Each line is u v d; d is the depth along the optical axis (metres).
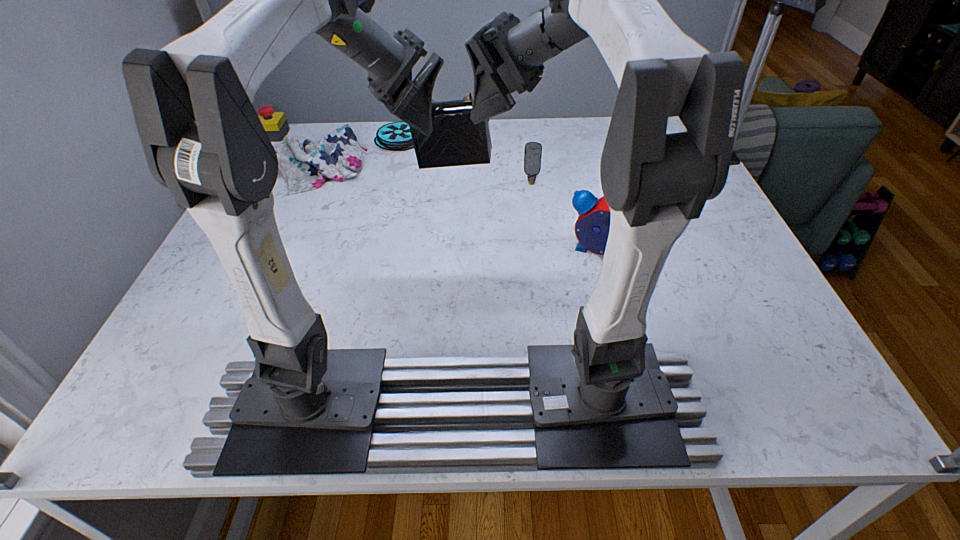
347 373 0.736
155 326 0.870
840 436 0.699
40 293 0.906
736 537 1.221
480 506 1.494
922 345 1.896
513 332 0.846
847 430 0.706
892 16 3.207
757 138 1.573
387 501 1.509
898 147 2.943
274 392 0.636
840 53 4.007
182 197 0.456
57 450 0.706
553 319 0.865
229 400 0.713
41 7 0.918
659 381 0.705
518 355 0.811
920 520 1.445
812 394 0.749
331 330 0.856
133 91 0.410
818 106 1.734
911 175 2.728
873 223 2.025
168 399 0.763
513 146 1.299
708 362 0.794
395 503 1.505
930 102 2.938
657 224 0.446
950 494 1.496
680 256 0.977
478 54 0.613
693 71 0.395
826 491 1.508
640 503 1.492
